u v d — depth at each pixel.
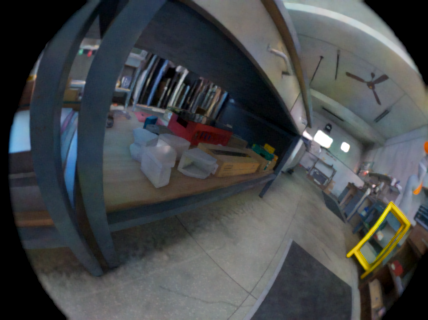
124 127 0.522
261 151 0.951
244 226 0.761
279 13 0.123
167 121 0.929
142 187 0.304
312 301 0.368
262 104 0.641
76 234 0.113
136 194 0.275
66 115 0.258
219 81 0.568
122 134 0.462
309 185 2.997
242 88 0.508
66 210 0.092
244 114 1.277
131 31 0.064
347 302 0.314
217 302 0.317
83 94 0.071
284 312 0.312
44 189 0.054
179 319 0.213
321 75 2.584
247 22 0.137
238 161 0.611
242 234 0.694
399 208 0.446
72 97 0.316
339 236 1.209
